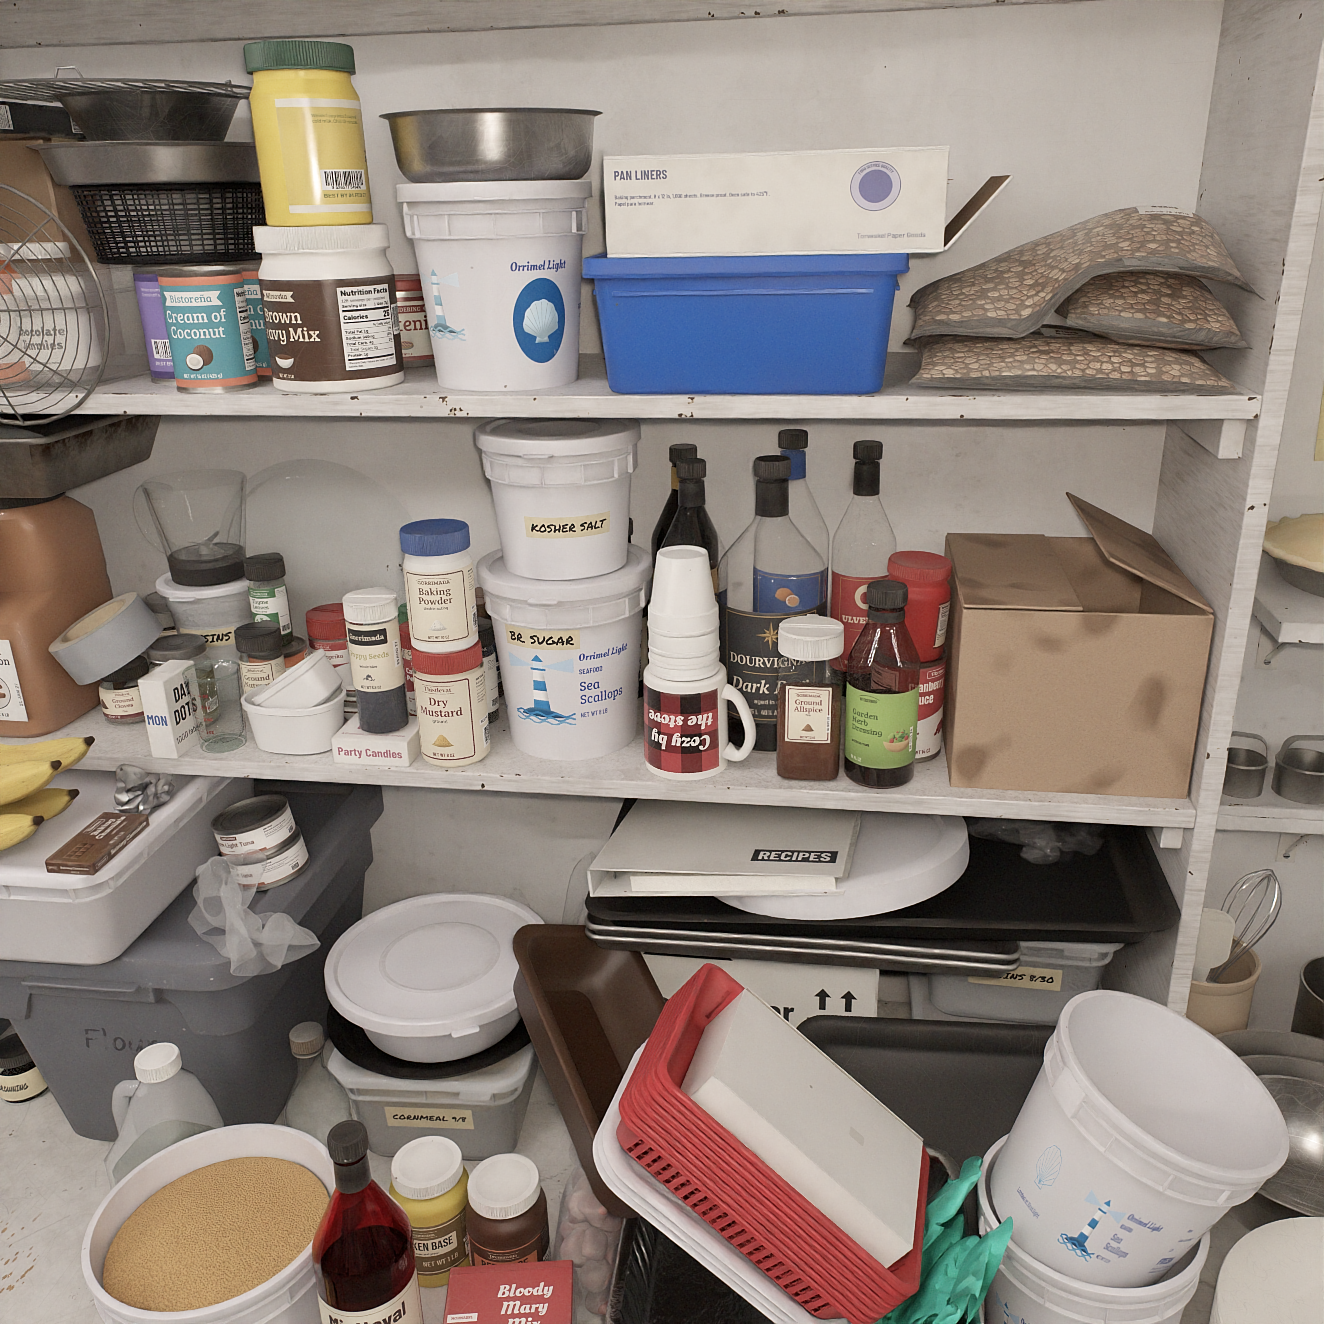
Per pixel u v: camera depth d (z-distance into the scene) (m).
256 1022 1.345
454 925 1.459
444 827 1.668
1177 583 1.151
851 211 1.014
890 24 1.229
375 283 1.138
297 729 1.300
